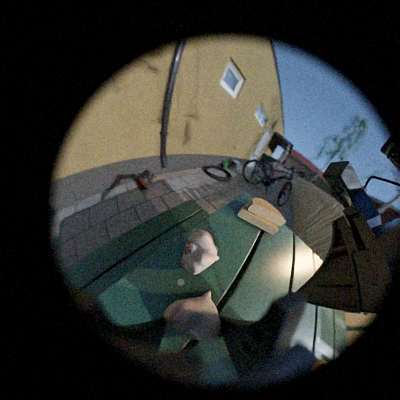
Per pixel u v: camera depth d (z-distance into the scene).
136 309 0.054
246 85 0.905
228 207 0.263
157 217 0.423
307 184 2.461
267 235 0.248
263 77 0.845
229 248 0.177
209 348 0.052
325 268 0.067
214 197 1.427
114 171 0.638
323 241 0.806
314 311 0.118
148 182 1.064
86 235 0.325
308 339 0.067
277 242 0.245
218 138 1.701
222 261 0.153
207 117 1.120
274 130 3.449
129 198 0.777
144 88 0.305
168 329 0.055
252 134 2.495
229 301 0.109
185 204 0.566
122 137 0.501
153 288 0.082
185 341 0.051
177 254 0.130
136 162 0.828
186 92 0.600
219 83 0.694
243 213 0.240
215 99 0.908
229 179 2.023
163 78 0.327
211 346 0.055
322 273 0.067
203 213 0.578
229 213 0.247
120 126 0.412
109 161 0.527
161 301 0.076
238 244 0.192
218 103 1.001
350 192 0.059
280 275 0.172
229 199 1.553
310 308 0.123
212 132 1.461
